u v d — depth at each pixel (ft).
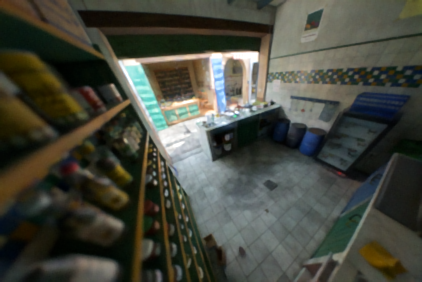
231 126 7.833
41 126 0.713
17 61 0.758
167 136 13.768
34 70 0.834
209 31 6.051
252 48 8.634
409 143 4.108
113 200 1.142
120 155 2.400
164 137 13.624
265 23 7.154
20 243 0.847
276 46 7.960
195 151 10.276
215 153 9.196
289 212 5.123
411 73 3.925
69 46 1.393
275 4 6.667
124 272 0.839
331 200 5.304
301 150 8.363
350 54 5.106
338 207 4.998
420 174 2.982
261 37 8.339
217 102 18.213
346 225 3.212
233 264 3.882
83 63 2.099
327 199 5.372
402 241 1.967
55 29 1.061
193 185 7.085
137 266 0.896
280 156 8.442
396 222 2.223
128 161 2.167
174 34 5.768
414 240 1.948
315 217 4.799
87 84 2.273
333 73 5.922
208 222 5.176
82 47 1.478
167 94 22.076
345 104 5.997
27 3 0.903
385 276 1.661
